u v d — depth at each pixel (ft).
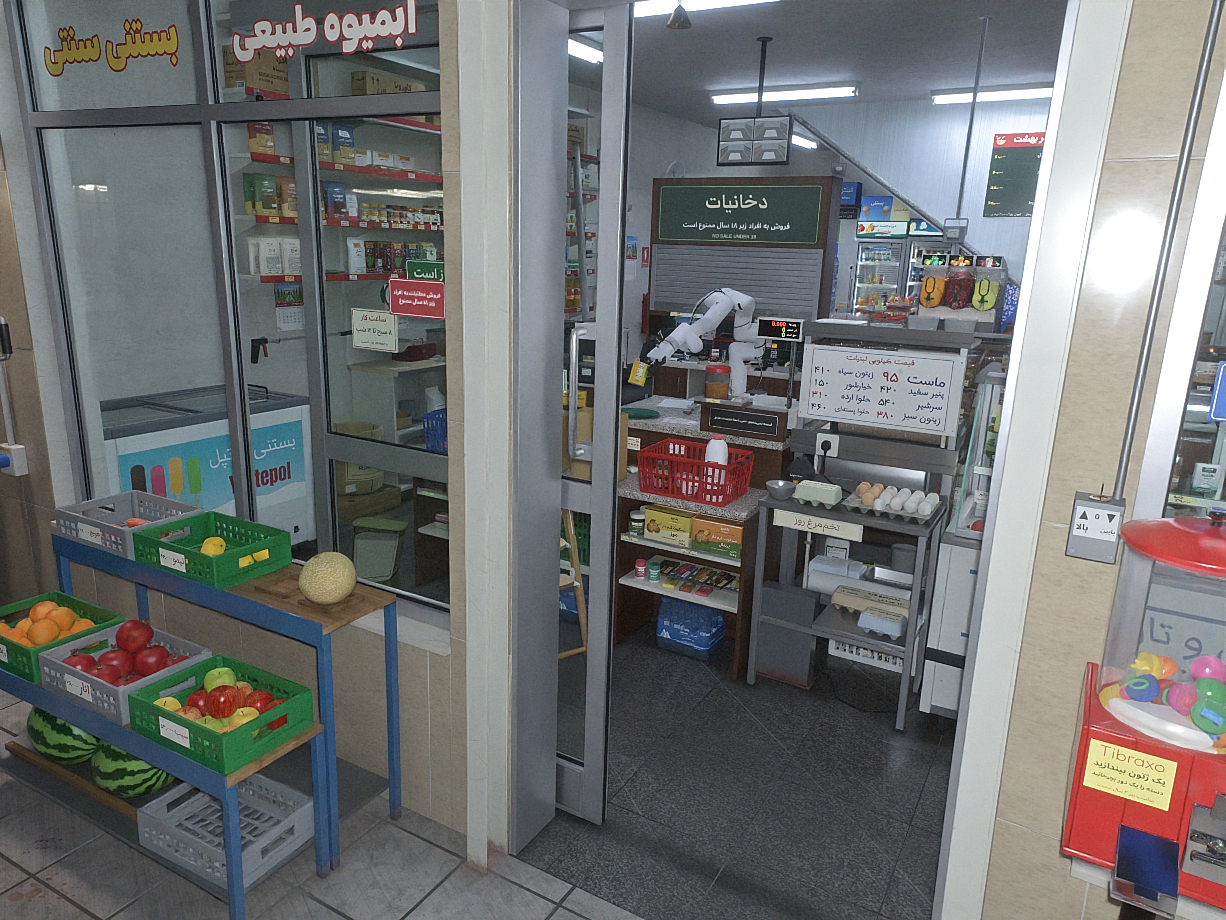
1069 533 4.738
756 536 10.784
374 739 8.415
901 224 34.114
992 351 16.049
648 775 8.985
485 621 6.961
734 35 17.292
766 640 11.041
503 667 7.347
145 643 7.848
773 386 17.343
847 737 9.814
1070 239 4.383
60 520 8.725
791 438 11.167
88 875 7.474
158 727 6.814
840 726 10.029
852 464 11.180
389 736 7.991
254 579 7.933
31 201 9.893
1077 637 5.008
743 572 10.587
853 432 11.098
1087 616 4.960
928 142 24.308
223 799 6.445
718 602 10.953
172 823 7.521
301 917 7.053
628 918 7.125
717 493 10.510
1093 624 4.953
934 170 24.368
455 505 7.270
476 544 6.845
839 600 10.615
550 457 7.273
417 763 8.165
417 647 7.855
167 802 7.427
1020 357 4.891
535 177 6.504
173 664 7.569
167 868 7.562
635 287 27.884
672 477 10.776
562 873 7.585
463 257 6.343
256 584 7.824
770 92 22.728
